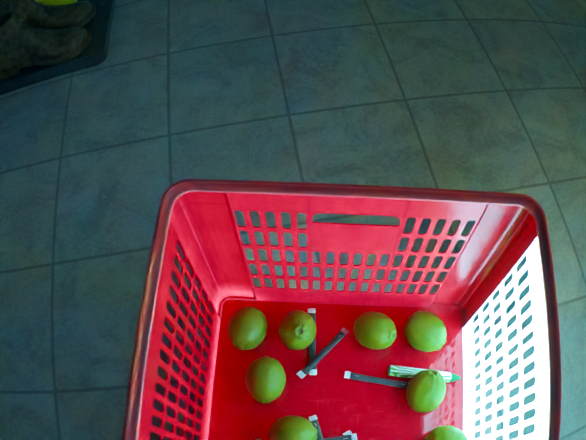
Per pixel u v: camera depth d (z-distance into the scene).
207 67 1.151
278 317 0.865
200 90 1.119
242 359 0.834
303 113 1.077
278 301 0.878
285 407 0.795
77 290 0.911
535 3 1.268
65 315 0.889
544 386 0.474
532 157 1.013
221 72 1.142
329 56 1.153
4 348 0.857
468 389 0.766
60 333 0.873
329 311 0.867
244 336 0.797
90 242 0.956
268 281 0.910
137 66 1.167
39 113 1.120
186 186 0.579
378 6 1.237
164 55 1.179
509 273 0.628
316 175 1.006
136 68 1.164
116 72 1.163
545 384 0.472
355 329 0.811
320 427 0.778
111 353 0.856
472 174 0.997
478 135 1.041
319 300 0.861
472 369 0.757
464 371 0.802
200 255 0.724
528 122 1.056
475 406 0.715
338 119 1.067
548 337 0.484
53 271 0.930
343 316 0.862
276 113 1.080
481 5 1.247
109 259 0.939
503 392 0.602
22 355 0.852
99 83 1.150
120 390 0.825
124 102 1.115
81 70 1.177
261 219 0.627
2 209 1.001
